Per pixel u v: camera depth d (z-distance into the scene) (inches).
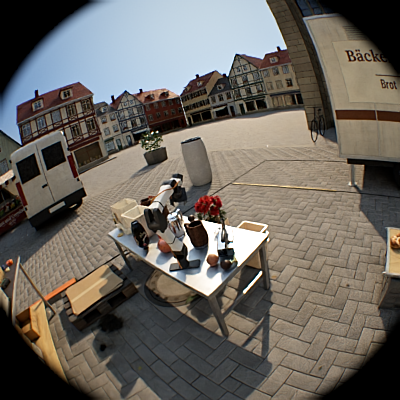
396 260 34.49
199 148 164.20
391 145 73.23
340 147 98.12
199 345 47.62
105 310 64.02
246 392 30.50
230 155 256.65
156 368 41.42
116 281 72.54
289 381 29.88
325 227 80.11
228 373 37.15
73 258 111.23
